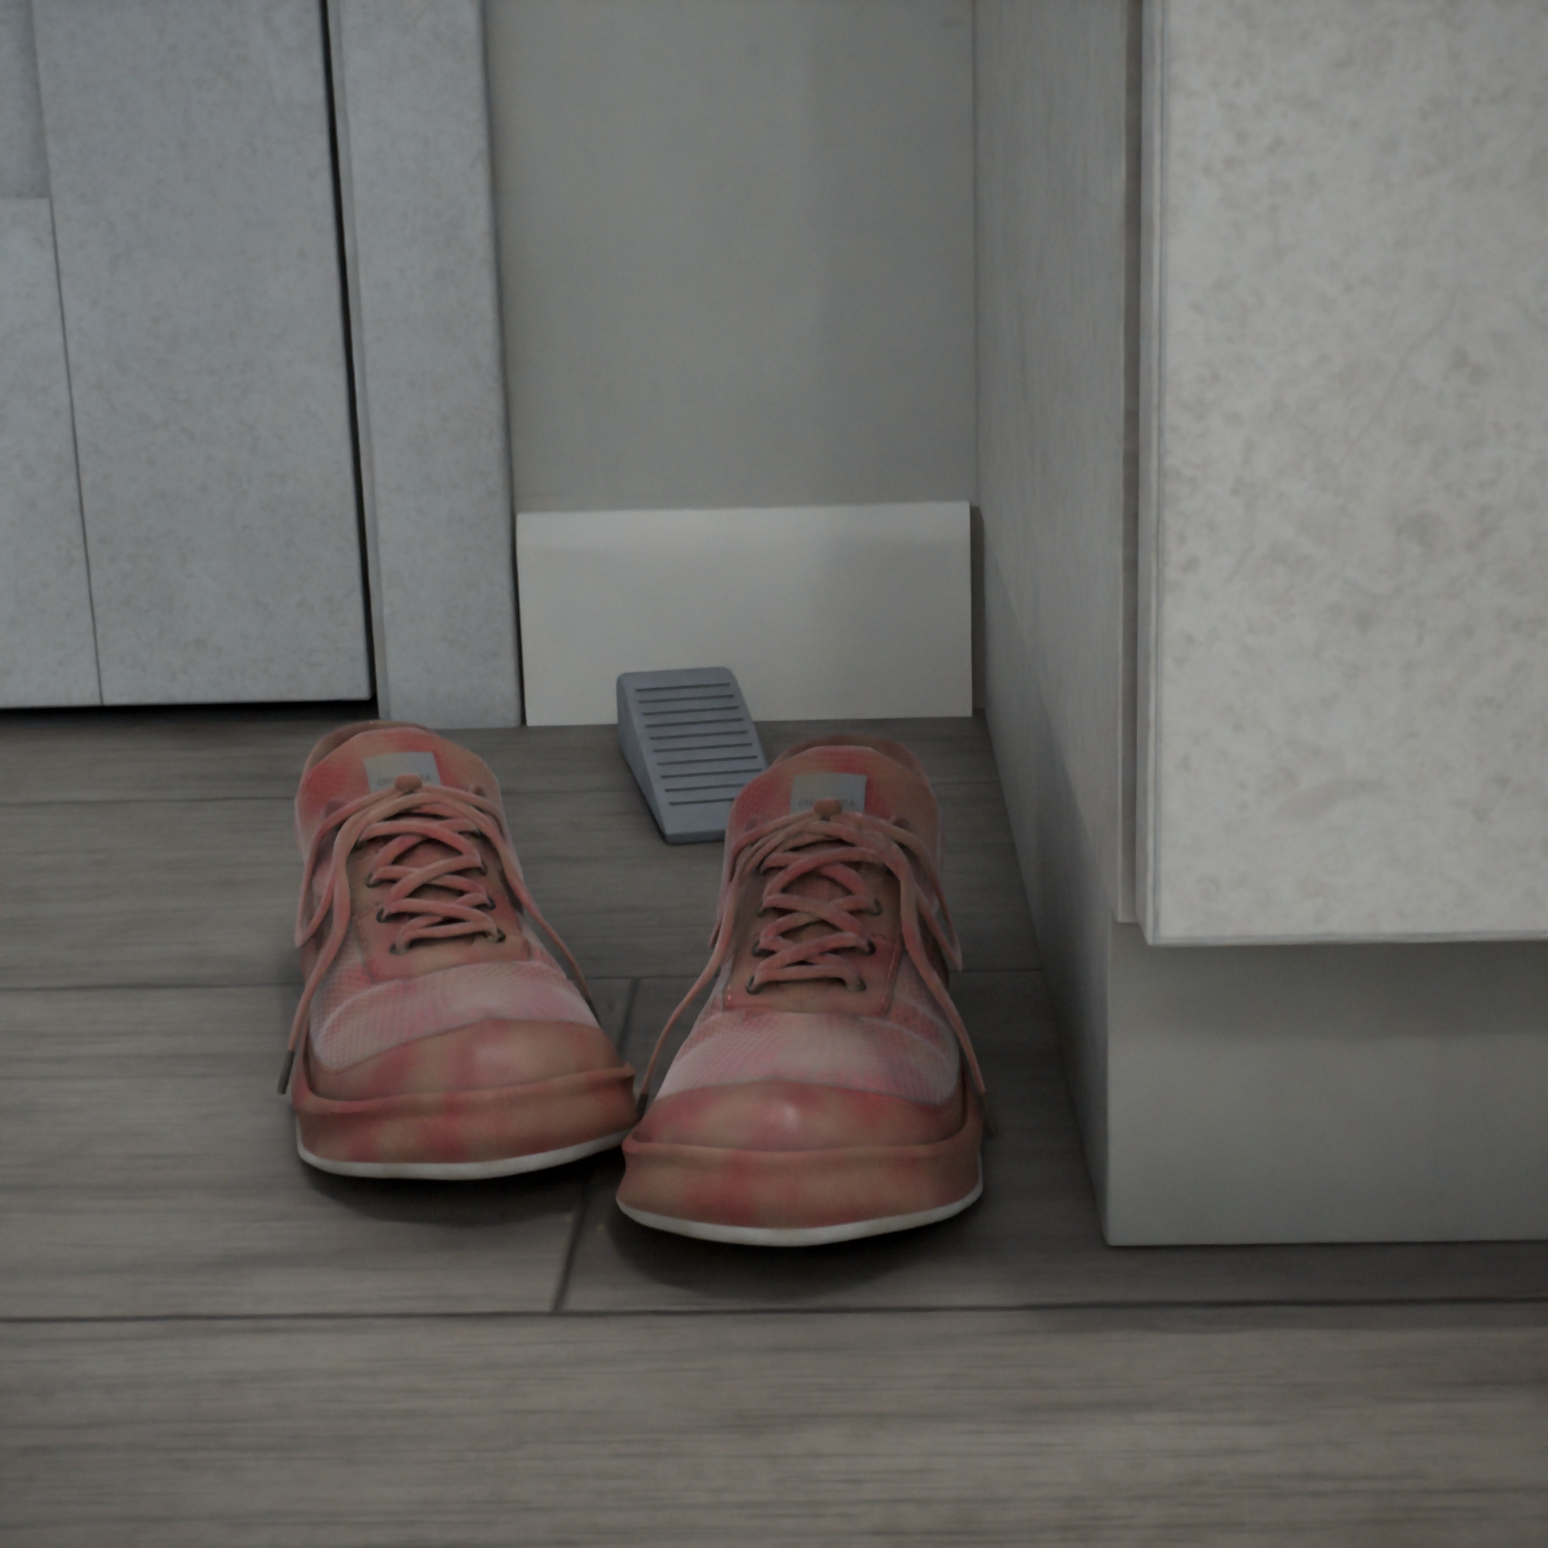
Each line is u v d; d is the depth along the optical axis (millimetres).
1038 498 617
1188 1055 491
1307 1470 419
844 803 581
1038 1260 499
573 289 922
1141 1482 417
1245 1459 423
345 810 599
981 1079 536
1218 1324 470
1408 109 390
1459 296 397
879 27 895
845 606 938
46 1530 413
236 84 909
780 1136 479
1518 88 389
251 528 951
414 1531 409
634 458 938
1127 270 418
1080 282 491
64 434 945
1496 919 424
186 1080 607
